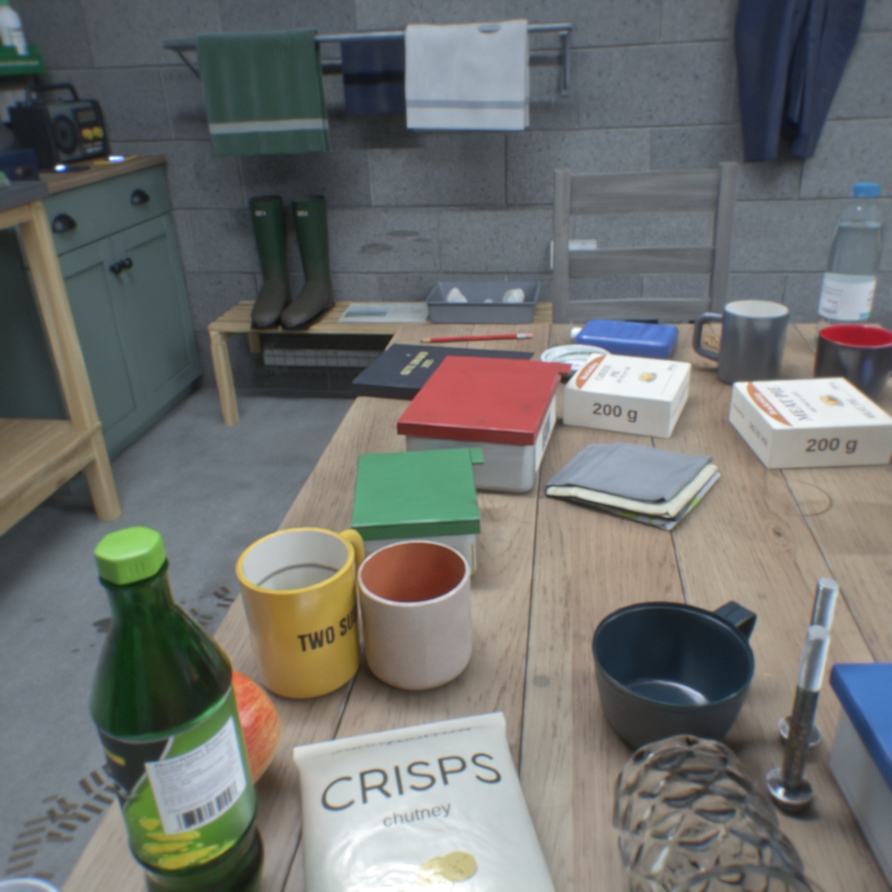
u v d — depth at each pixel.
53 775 1.480
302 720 0.564
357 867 0.418
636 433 0.946
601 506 0.798
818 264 2.604
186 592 1.963
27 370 2.258
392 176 2.699
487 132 2.598
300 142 2.397
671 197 1.576
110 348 2.519
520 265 2.758
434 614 0.551
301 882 0.455
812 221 2.551
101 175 2.415
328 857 0.427
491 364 0.963
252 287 2.953
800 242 2.584
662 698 0.564
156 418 2.882
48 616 1.903
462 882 0.406
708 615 0.558
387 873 0.413
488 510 0.806
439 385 0.910
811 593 0.667
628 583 0.689
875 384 0.963
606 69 2.459
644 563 0.714
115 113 2.759
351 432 0.985
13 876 1.303
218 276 2.956
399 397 1.069
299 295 2.675
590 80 2.479
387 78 2.431
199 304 3.018
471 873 0.410
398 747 0.493
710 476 0.831
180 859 0.389
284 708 0.575
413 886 0.405
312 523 0.798
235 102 2.376
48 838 1.359
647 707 0.489
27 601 1.960
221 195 2.823
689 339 1.234
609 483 0.809
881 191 2.485
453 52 2.224
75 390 2.107
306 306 2.620
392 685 0.582
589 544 0.745
